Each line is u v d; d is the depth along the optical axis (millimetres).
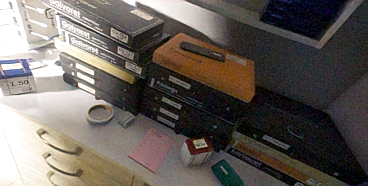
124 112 730
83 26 636
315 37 630
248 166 686
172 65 588
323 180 606
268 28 623
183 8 881
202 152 587
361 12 687
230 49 894
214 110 620
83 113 675
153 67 602
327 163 565
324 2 561
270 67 870
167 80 606
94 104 696
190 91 593
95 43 640
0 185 1163
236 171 654
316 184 623
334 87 823
